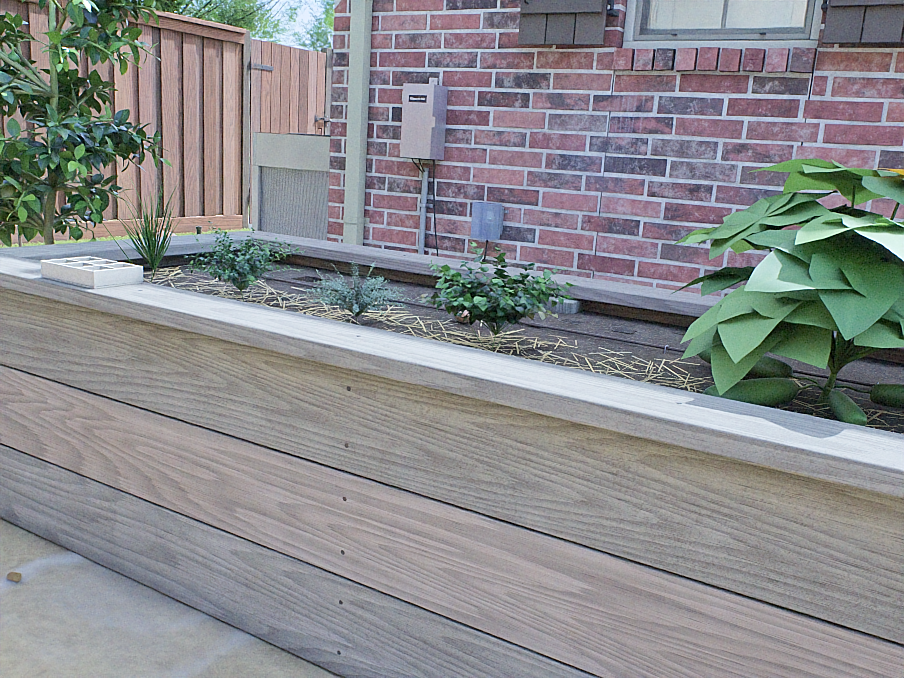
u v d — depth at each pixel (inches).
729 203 116.30
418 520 49.85
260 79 307.76
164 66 270.33
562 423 43.82
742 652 40.80
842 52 106.16
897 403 50.73
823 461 35.50
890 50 103.49
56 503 69.31
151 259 76.25
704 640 41.72
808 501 38.00
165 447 60.86
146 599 63.31
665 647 42.88
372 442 50.69
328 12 1459.34
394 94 141.53
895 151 104.91
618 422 40.05
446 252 141.52
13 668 54.31
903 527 36.12
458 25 133.27
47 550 69.57
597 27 118.52
